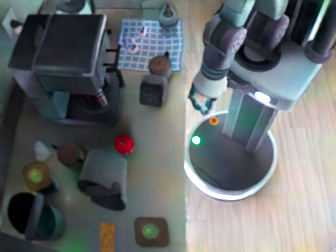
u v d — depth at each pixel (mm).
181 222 750
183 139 943
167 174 854
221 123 1696
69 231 669
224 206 1559
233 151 1581
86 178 690
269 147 1609
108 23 1257
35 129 887
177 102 1037
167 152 906
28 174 706
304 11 838
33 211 594
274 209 1556
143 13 1314
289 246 1384
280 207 1565
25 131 873
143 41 1208
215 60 607
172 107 1021
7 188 710
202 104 2035
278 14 724
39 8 1147
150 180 834
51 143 864
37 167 732
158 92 954
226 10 574
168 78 1101
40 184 698
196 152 1561
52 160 823
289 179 1696
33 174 686
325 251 1347
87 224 699
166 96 1049
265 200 1596
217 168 1505
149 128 958
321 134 1923
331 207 1557
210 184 1439
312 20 845
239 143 1590
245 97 1278
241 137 1530
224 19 587
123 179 748
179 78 1106
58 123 920
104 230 686
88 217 716
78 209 728
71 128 916
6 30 881
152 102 955
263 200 1596
